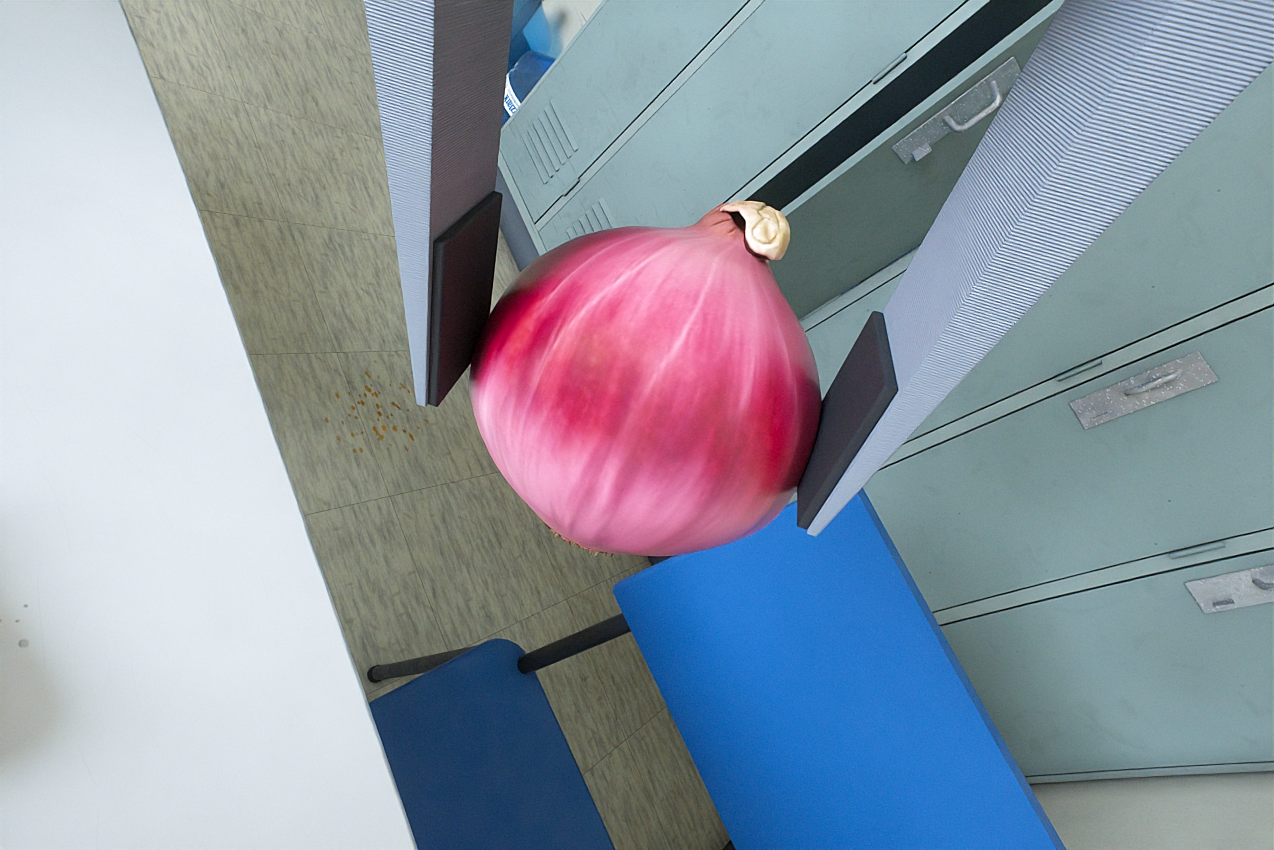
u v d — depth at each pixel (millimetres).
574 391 99
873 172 928
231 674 244
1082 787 1046
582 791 648
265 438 294
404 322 1376
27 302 254
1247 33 58
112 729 215
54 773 202
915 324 92
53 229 272
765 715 542
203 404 281
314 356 1186
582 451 100
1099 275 960
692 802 1335
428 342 104
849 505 494
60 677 212
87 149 298
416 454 1247
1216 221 880
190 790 222
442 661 769
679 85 1355
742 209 115
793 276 1118
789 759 535
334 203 1388
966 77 814
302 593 275
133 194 303
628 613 597
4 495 223
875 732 500
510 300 113
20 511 224
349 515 1096
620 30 1427
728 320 101
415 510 1190
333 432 1144
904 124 863
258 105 1363
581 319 100
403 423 1258
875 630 493
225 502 270
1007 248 74
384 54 77
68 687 213
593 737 1238
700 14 1304
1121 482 973
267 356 1121
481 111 95
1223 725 940
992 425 1068
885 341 100
